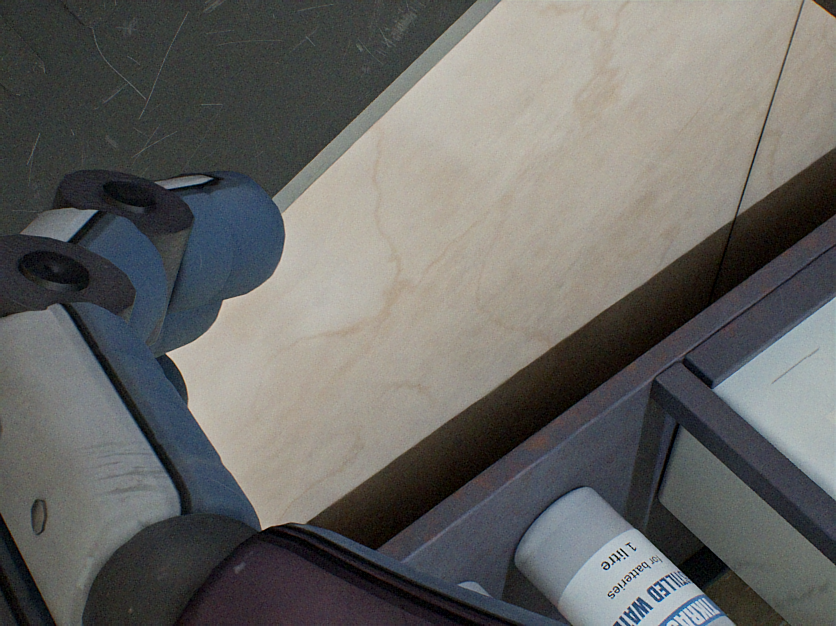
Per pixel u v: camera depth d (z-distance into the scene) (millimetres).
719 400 1386
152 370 126
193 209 153
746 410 1421
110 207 147
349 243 1136
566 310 1434
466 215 1217
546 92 1181
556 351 1474
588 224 1357
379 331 1241
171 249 147
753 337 1421
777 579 1506
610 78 1229
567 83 1192
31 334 126
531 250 1320
